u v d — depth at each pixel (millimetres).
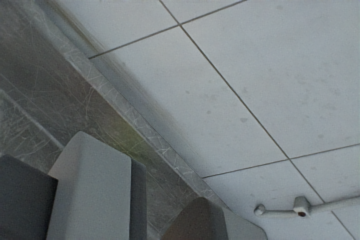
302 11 598
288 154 746
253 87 682
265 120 714
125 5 641
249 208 839
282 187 792
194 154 785
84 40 689
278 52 640
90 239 52
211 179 813
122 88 729
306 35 617
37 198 60
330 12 592
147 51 679
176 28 648
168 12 636
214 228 64
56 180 64
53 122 733
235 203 838
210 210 67
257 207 816
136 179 63
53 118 727
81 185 57
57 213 57
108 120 708
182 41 658
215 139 756
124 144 732
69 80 675
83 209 54
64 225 52
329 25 602
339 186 766
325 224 826
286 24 613
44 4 665
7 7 620
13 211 56
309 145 726
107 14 655
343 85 651
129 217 57
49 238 55
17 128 720
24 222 56
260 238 68
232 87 689
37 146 736
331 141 714
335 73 642
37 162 731
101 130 723
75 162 61
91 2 649
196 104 721
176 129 759
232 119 725
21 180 61
